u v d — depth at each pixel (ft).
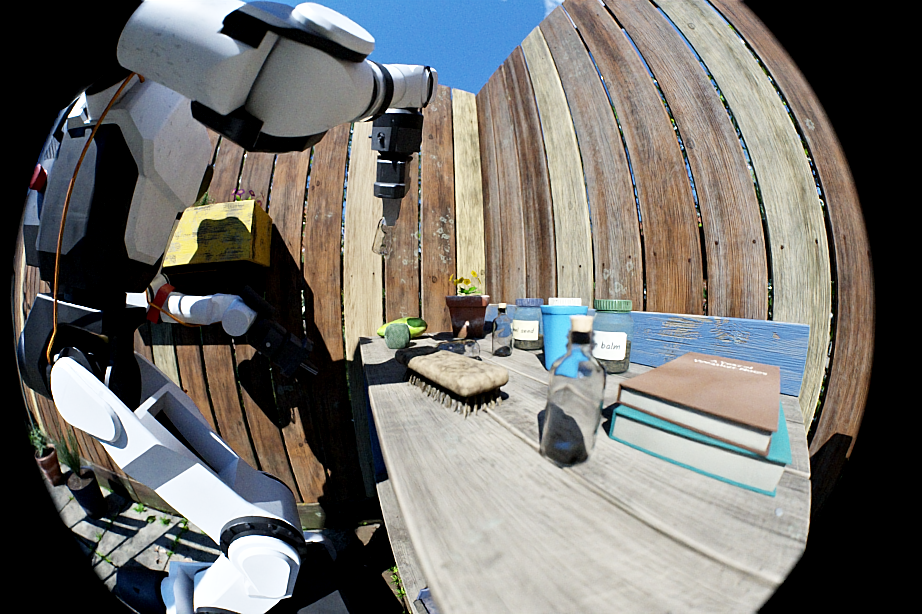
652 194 1.042
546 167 1.873
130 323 0.536
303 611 0.823
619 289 1.366
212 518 0.570
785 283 0.383
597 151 1.347
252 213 1.536
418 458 0.529
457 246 2.813
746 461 0.189
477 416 0.746
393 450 0.559
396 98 0.794
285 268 2.160
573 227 1.690
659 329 1.008
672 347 0.932
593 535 0.254
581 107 1.354
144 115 0.235
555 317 1.079
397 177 1.239
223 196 1.826
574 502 0.341
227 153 1.764
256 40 0.209
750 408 0.240
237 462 0.870
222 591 0.443
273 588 0.554
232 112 0.344
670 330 0.945
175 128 0.417
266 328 1.622
